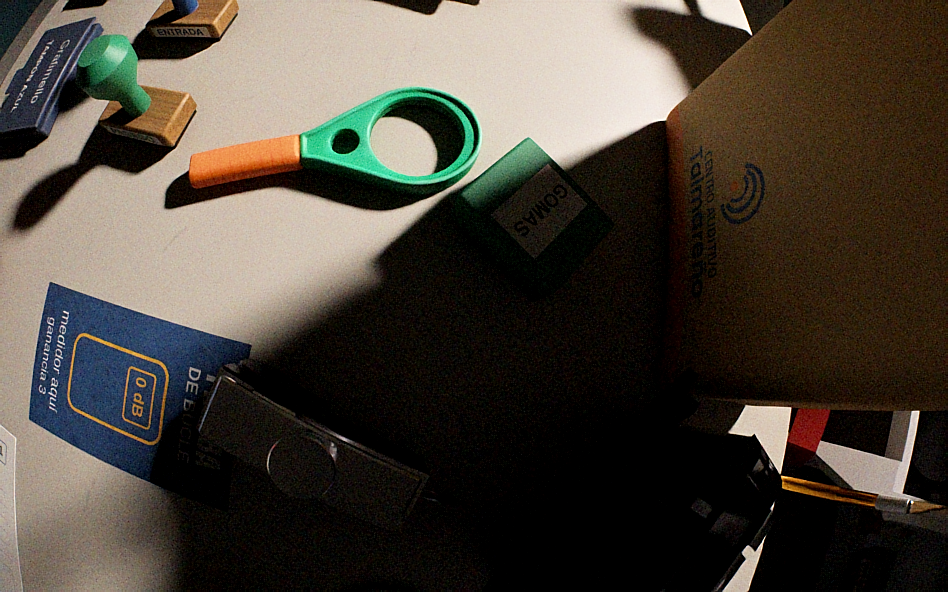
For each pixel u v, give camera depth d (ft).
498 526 0.576
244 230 0.578
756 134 0.472
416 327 0.604
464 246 0.636
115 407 0.488
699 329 0.567
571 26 0.768
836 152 0.320
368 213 0.618
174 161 0.569
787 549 3.395
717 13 0.926
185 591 0.456
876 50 0.233
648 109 0.762
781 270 0.412
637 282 0.684
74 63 0.515
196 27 0.561
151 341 0.520
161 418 0.505
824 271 0.340
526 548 0.456
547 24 0.755
